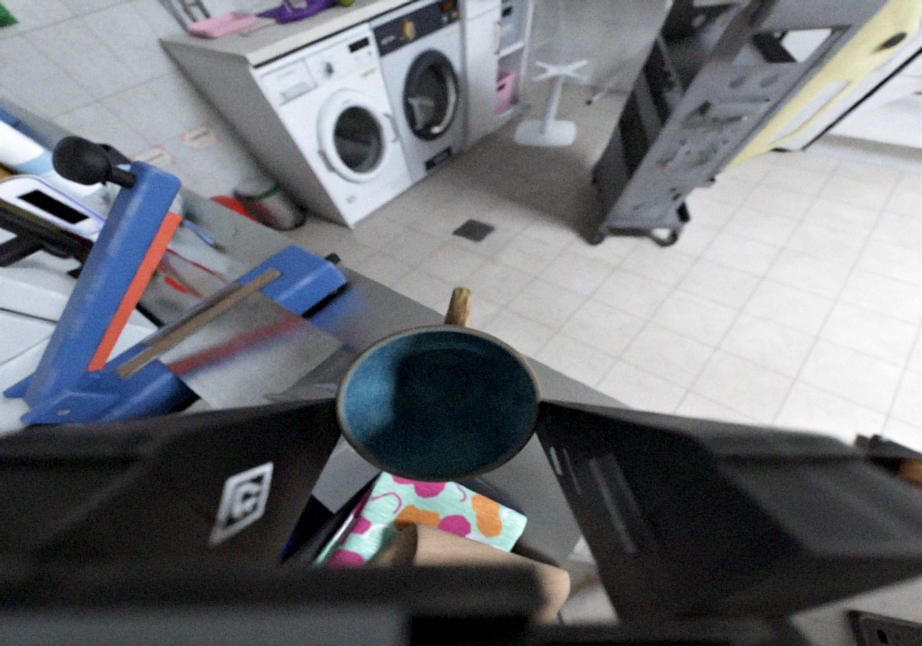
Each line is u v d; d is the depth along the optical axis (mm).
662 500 52
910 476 882
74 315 227
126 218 209
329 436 106
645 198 1258
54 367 238
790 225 1475
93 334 241
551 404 106
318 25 988
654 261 1438
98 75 1048
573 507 86
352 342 358
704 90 854
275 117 1125
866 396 1057
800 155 1728
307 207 1838
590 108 2190
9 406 297
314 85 1128
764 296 1291
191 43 1013
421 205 1804
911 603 267
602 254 1489
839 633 262
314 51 1059
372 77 1266
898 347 1133
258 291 330
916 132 1432
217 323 312
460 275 1502
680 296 1328
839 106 1470
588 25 2058
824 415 1039
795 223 1479
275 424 71
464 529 229
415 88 1403
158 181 207
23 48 916
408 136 1610
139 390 286
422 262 1569
